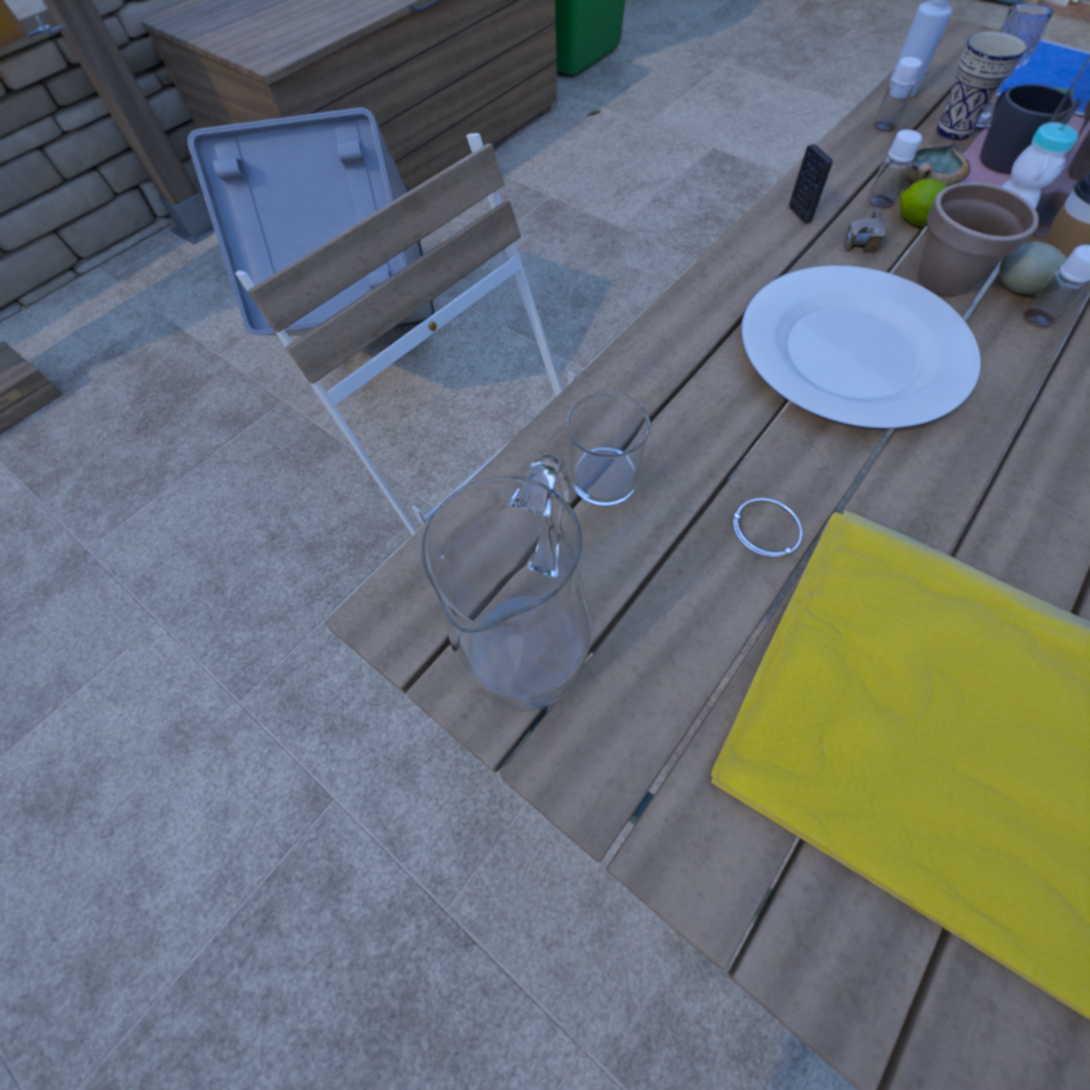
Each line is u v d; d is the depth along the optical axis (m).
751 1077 0.970
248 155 1.175
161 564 1.469
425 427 1.662
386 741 1.247
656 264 1.980
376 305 0.808
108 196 1.976
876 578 0.565
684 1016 1.011
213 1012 1.031
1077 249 0.691
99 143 1.888
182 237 2.114
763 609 0.578
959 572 0.569
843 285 0.774
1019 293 0.788
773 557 0.606
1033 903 0.441
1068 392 0.702
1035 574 0.589
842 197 0.902
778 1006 0.428
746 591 0.588
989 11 2.826
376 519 1.517
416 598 0.594
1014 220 0.738
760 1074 0.972
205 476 1.599
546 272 1.975
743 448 0.674
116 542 1.504
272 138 1.172
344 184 1.212
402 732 1.255
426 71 1.928
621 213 2.123
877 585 0.562
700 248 2.015
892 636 0.537
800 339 0.748
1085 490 0.635
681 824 0.488
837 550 0.583
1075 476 0.644
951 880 0.450
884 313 0.763
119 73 1.721
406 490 1.559
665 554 0.622
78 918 1.105
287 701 1.294
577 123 2.430
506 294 1.927
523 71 2.240
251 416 1.699
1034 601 0.555
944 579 0.565
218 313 1.918
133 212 2.057
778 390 0.682
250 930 1.088
